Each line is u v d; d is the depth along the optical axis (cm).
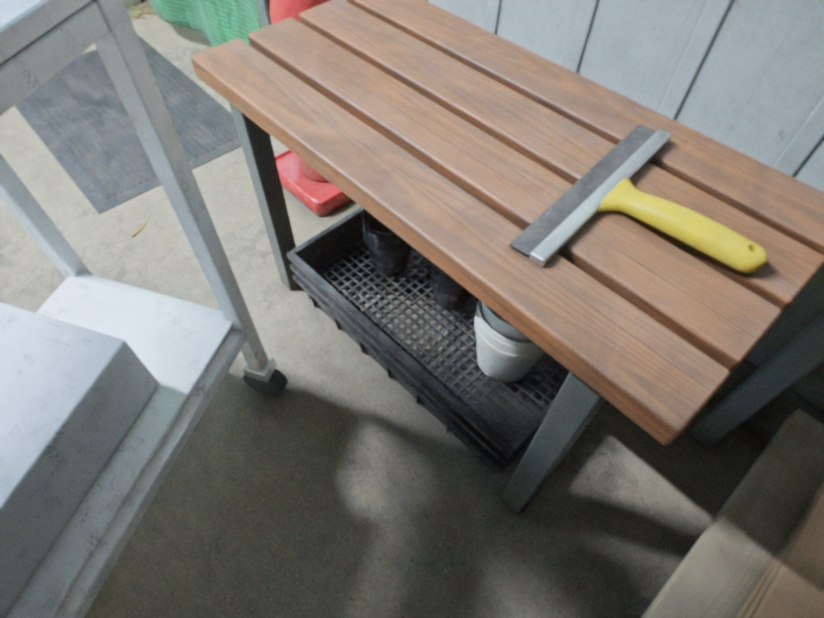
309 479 79.7
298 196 114.1
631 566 72.0
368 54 69.2
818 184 57.2
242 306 68.9
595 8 64.6
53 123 132.9
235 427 84.8
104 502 56.3
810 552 52.9
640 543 73.7
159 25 163.5
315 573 72.1
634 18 62.0
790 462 61.1
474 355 91.6
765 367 65.6
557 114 60.7
